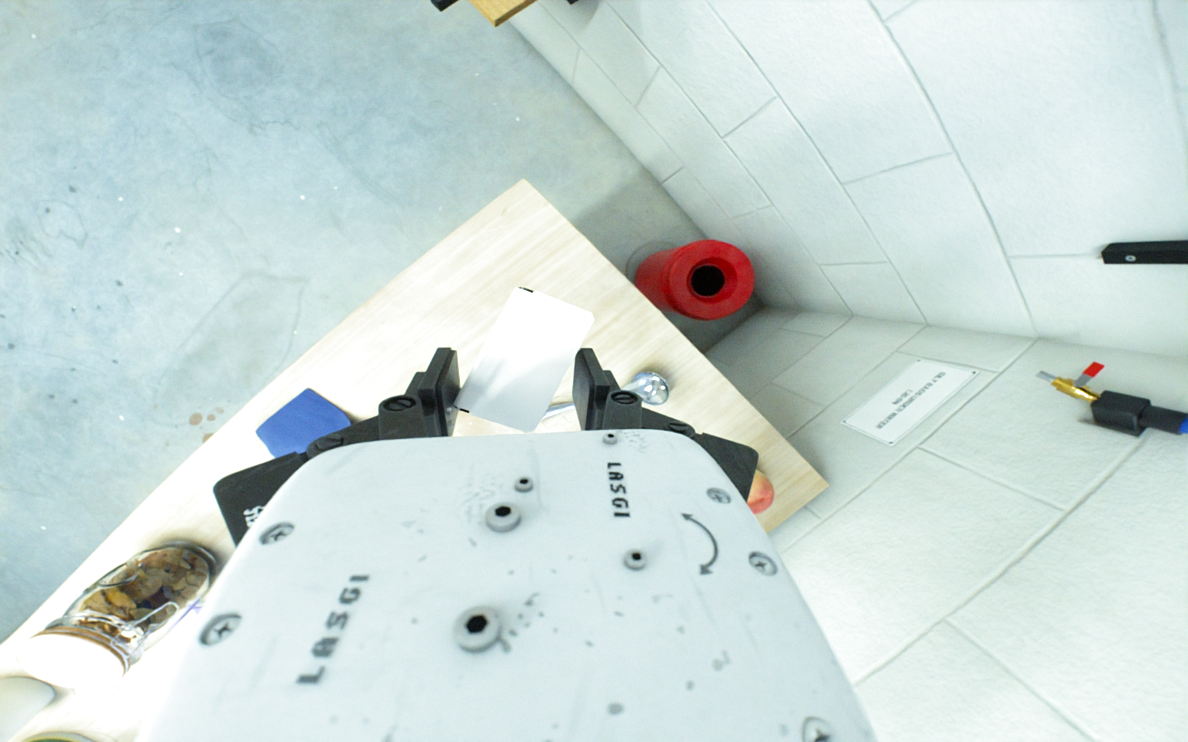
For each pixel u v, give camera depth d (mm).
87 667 302
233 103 950
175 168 960
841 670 50
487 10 535
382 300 429
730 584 59
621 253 1310
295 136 1011
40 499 1094
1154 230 378
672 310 1139
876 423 724
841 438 752
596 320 489
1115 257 417
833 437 767
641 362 518
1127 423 434
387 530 62
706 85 739
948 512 518
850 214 754
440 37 1018
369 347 440
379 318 433
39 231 911
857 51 477
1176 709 253
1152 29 261
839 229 816
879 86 497
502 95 1099
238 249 1058
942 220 603
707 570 61
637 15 698
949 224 599
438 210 1153
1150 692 269
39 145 854
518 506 69
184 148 952
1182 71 267
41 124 842
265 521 62
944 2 359
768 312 1421
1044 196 450
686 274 1011
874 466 656
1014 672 342
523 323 142
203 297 1070
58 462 1081
